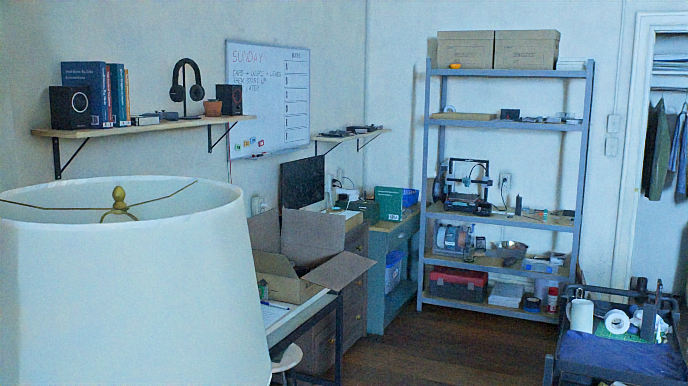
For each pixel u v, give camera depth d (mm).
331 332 3468
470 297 4301
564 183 4315
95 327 614
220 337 690
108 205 906
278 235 3038
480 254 4365
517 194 4463
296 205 3612
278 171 3659
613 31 4025
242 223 754
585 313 2109
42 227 607
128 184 908
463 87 4495
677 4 3845
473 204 4187
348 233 3511
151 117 2309
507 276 4594
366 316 3958
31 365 617
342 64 4377
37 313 613
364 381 3393
